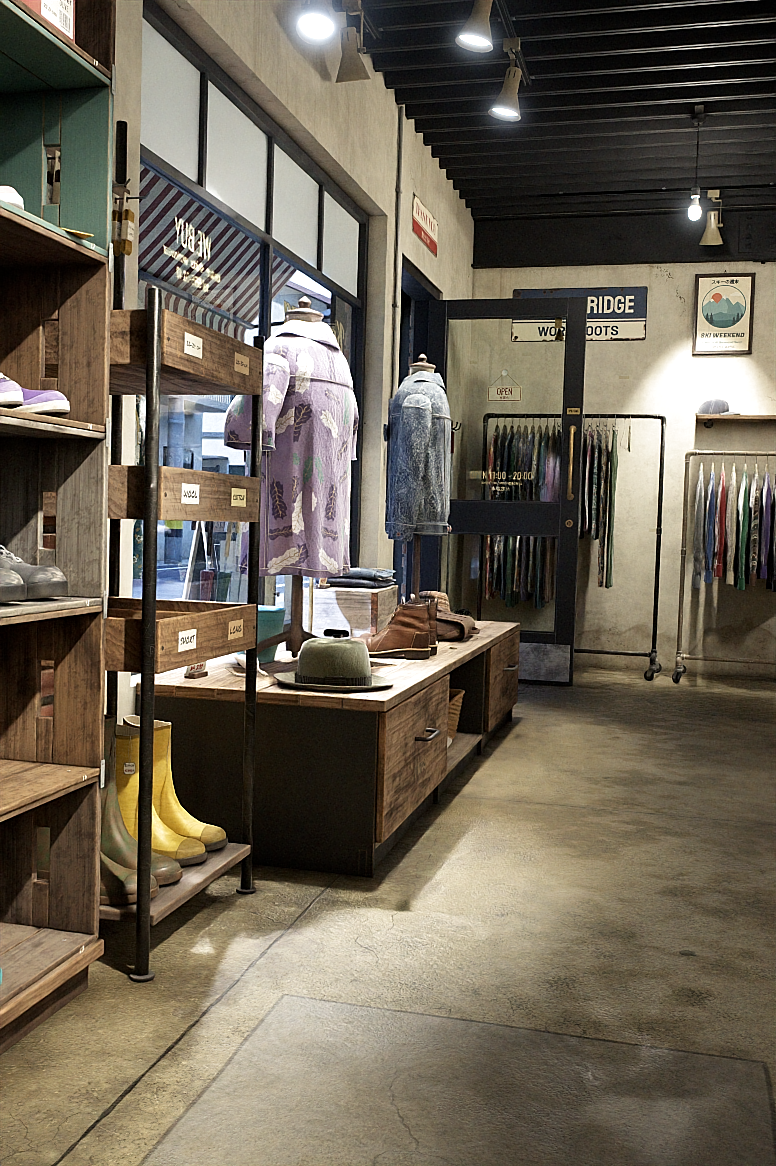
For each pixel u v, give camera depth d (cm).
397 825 303.0
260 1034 199.4
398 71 515.0
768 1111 178.1
